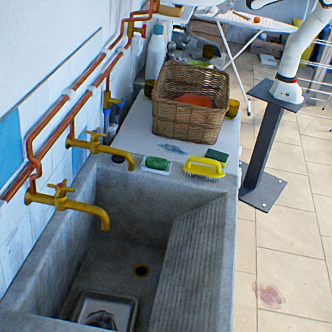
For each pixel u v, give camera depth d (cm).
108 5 141.3
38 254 111.5
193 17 422.2
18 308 98.6
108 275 154.7
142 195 154.2
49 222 121.8
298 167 331.3
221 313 105.9
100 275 154.1
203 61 248.5
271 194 293.4
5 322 94.3
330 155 356.1
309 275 237.4
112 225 165.4
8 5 76.5
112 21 150.6
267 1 211.0
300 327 207.6
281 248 251.8
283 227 268.1
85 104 134.6
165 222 160.9
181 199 153.0
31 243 111.2
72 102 121.2
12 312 96.7
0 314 95.6
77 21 114.4
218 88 204.5
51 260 116.9
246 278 227.8
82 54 121.4
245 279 227.1
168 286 127.6
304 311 216.0
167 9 193.9
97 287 149.5
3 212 84.3
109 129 170.3
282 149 350.6
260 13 545.6
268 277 231.0
